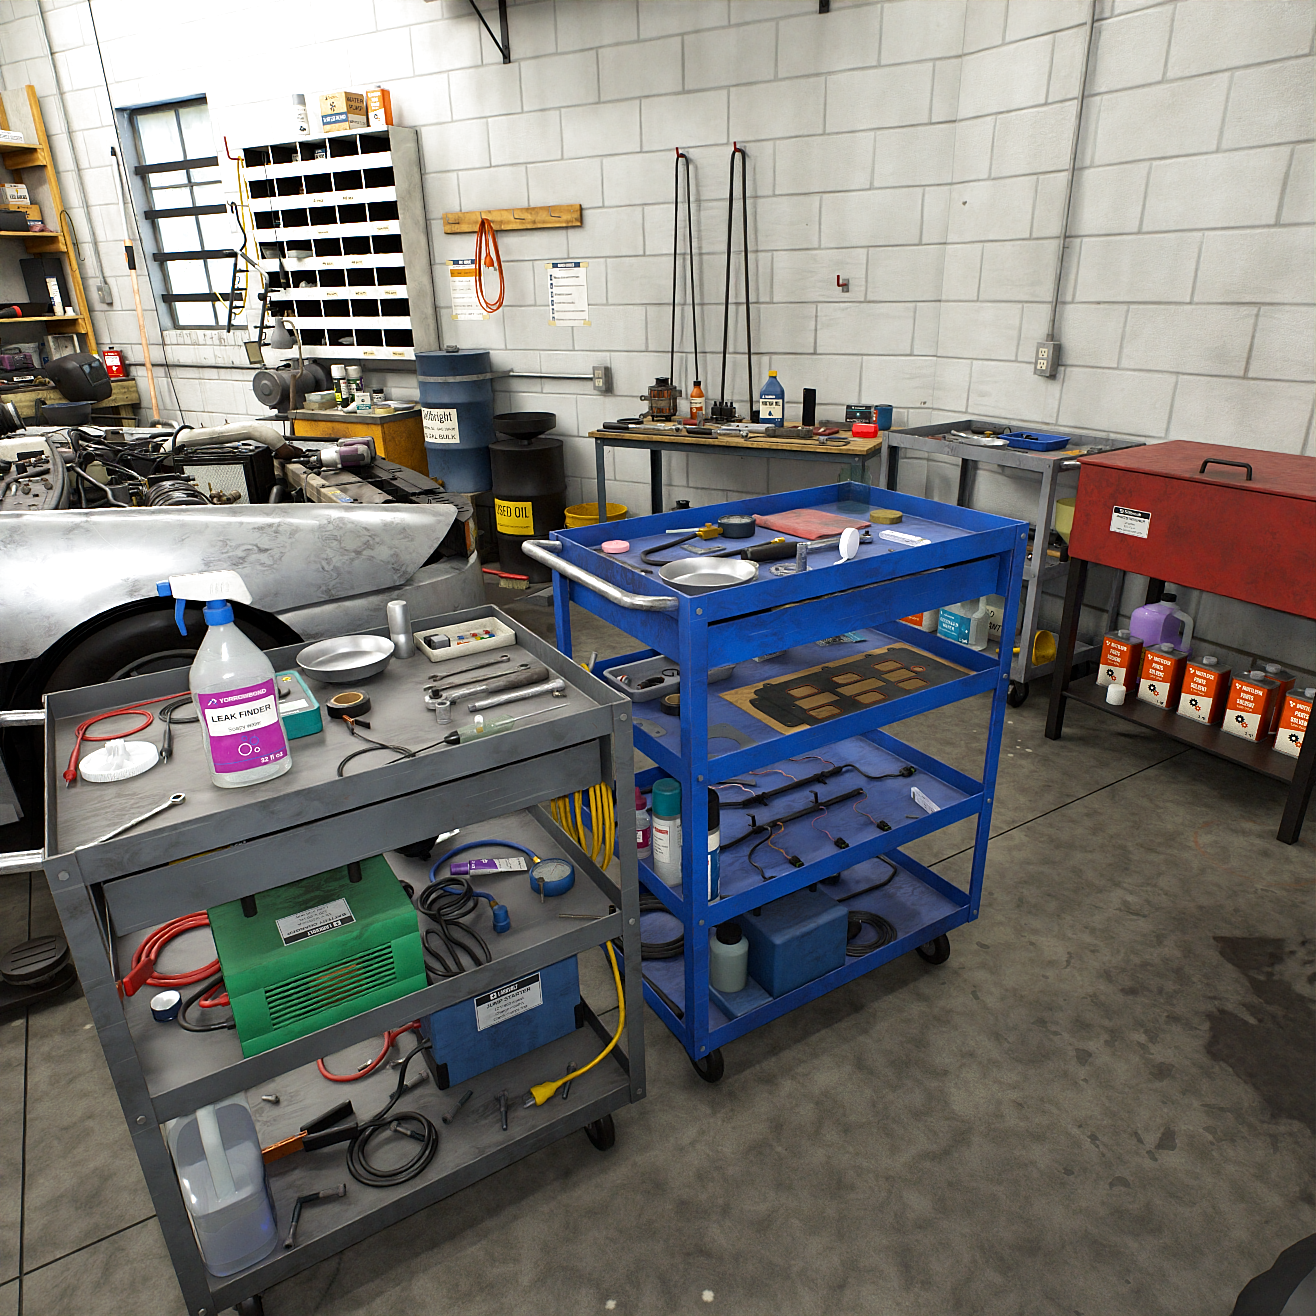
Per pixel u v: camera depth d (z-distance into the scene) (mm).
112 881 1131
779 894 1617
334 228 4675
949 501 3797
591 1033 1696
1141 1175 1547
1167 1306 1352
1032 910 2190
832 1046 1821
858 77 3492
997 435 3390
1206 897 2219
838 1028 1864
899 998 1937
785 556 1610
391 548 2576
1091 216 3033
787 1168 1576
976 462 3639
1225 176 2671
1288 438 2680
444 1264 1437
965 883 2293
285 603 2425
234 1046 1230
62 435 3210
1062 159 3074
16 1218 1526
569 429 4649
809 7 3490
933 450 3195
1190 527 2434
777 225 3819
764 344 4017
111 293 5983
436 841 1656
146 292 5818
